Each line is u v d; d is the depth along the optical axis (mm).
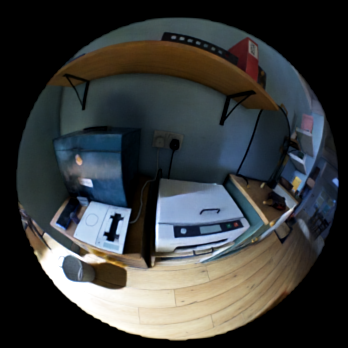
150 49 87
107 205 280
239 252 781
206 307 254
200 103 360
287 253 536
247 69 108
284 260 453
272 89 241
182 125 418
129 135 231
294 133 350
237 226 303
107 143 182
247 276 478
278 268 392
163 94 321
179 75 253
